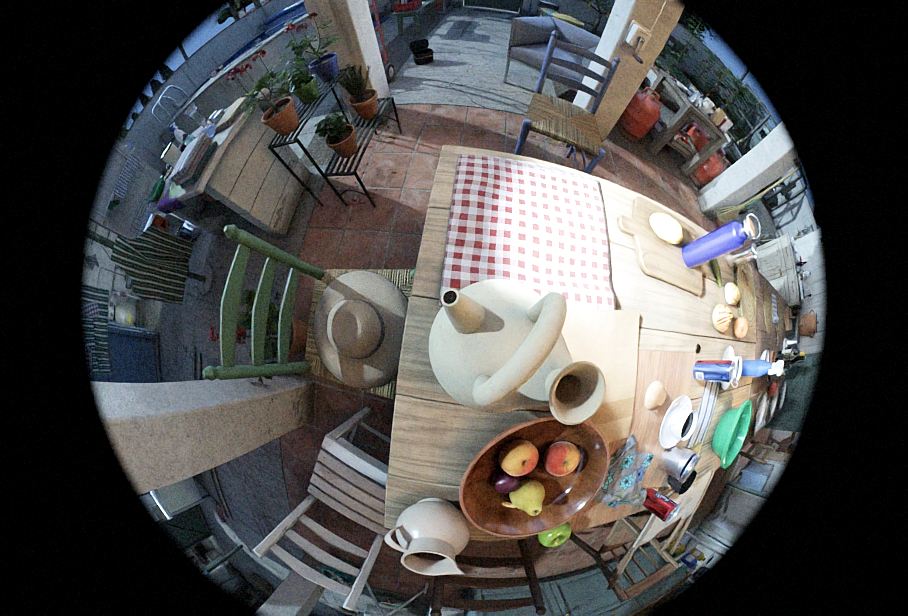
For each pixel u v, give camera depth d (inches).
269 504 37.83
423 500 14.82
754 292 16.44
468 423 16.27
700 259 15.01
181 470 7.58
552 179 19.21
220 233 50.34
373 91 35.97
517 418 16.27
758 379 14.60
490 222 18.48
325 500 24.74
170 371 43.80
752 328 16.39
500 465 13.92
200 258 50.80
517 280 17.06
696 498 11.75
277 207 44.46
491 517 12.80
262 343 19.95
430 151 53.58
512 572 34.45
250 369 17.54
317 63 26.20
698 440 14.45
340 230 50.39
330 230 50.44
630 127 50.69
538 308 7.70
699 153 41.39
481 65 61.94
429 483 15.44
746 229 8.03
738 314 16.93
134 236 25.73
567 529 11.89
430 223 18.70
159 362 43.31
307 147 55.57
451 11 81.56
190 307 48.00
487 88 58.68
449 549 9.35
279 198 44.42
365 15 21.81
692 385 15.92
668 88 32.46
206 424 14.93
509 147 53.75
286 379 39.91
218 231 49.20
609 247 18.30
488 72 60.85
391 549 37.01
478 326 9.15
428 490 15.27
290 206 49.30
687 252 16.61
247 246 16.89
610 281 17.58
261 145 32.04
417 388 16.73
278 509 37.75
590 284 17.29
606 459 12.28
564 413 6.71
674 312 17.30
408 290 30.07
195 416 13.39
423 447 15.97
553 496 13.99
